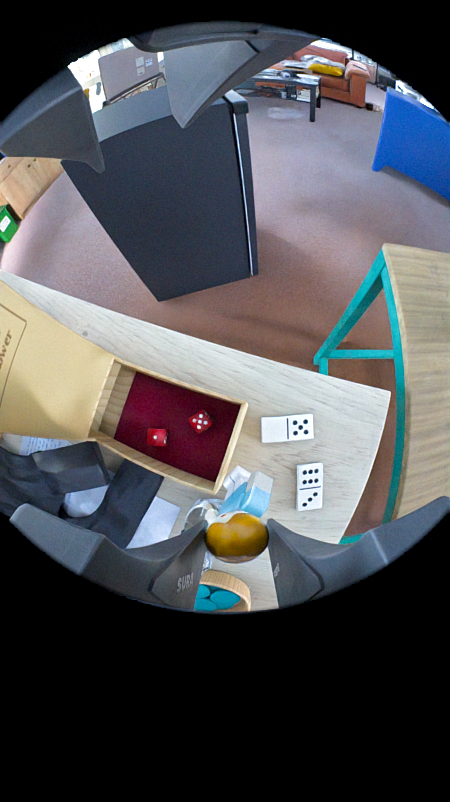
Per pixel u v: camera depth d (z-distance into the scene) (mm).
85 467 181
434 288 295
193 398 238
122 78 1562
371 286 410
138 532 185
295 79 1465
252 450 214
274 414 226
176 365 258
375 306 1023
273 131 1737
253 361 249
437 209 1219
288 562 55
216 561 165
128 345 274
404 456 224
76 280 1323
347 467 193
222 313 1109
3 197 1478
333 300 1063
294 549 55
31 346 123
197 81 68
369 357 819
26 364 120
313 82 1400
